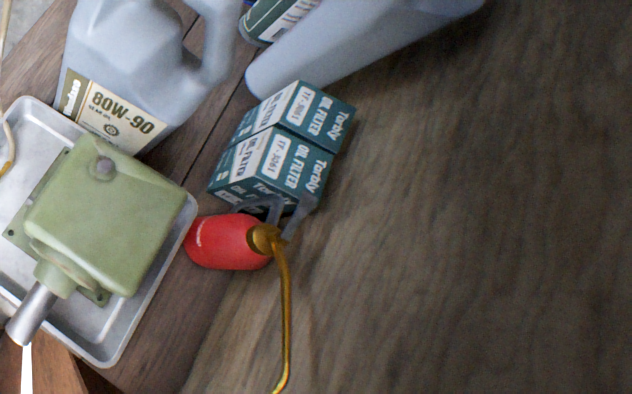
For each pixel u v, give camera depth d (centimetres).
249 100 48.6
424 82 32.7
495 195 21.5
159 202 27.8
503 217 20.4
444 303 20.4
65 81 36.3
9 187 44.0
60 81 37.7
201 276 40.6
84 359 37.6
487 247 20.2
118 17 26.8
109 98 33.7
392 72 37.9
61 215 27.5
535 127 21.8
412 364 20.0
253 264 33.0
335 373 23.6
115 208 27.7
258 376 29.1
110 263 26.2
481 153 23.8
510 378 16.2
